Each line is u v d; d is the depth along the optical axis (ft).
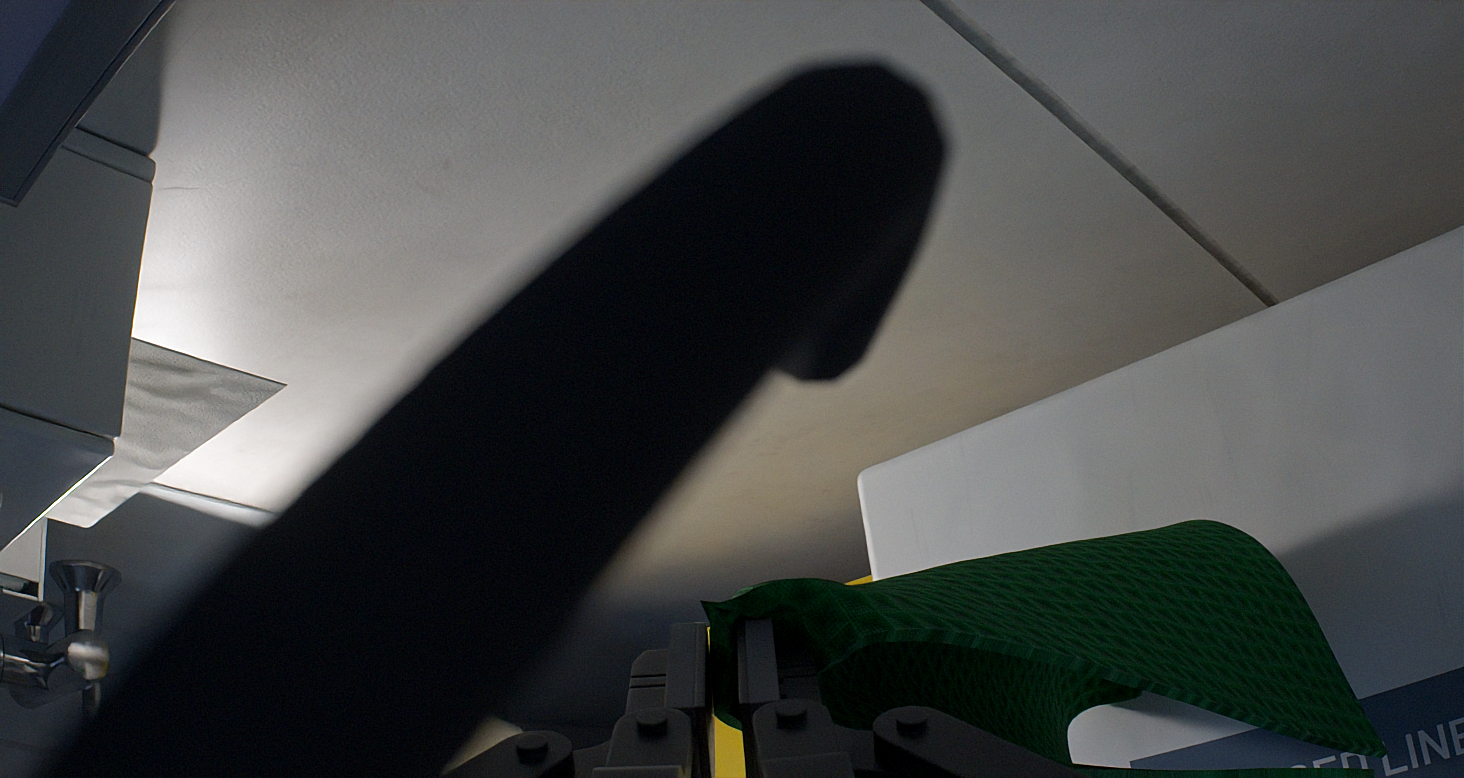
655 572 3.260
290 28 1.233
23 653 2.558
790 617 0.737
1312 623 1.226
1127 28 1.470
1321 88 1.645
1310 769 0.986
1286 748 1.439
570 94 1.425
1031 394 2.502
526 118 1.451
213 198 1.474
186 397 1.498
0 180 0.930
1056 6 1.415
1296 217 1.981
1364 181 1.904
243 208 1.506
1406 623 1.400
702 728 0.631
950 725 0.594
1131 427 1.706
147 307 1.676
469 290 1.791
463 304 1.825
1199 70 1.570
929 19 1.405
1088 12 1.433
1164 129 1.686
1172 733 1.535
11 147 0.896
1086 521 1.705
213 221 1.518
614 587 3.340
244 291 1.686
